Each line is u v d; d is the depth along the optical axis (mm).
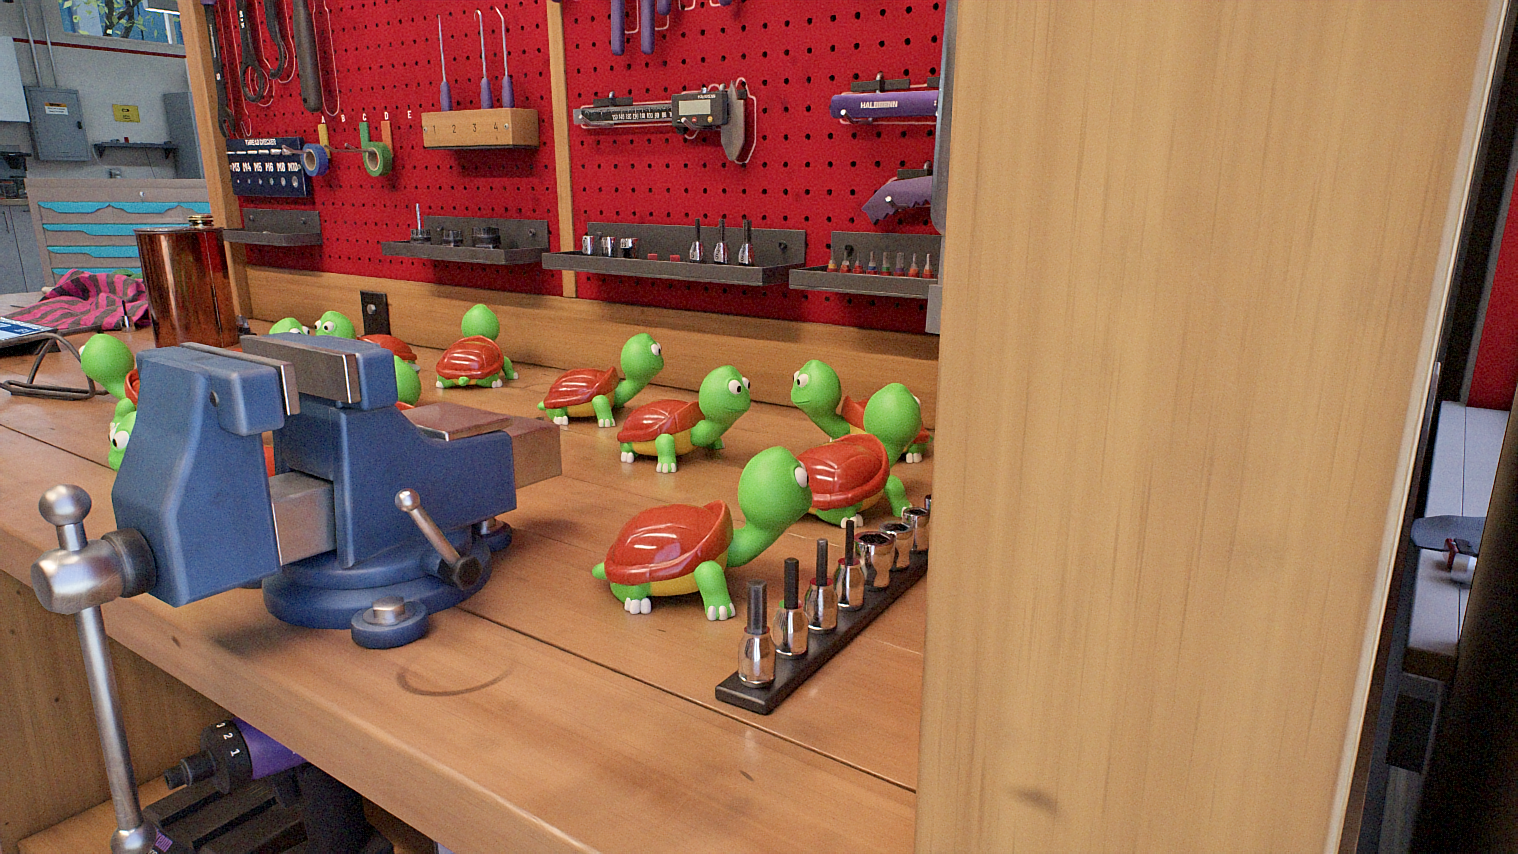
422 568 518
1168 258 181
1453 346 3204
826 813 355
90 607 431
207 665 497
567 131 1083
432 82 1204
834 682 447
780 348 974
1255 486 181
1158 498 192
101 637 438
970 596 222
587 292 1125
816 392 775
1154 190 180
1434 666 1119
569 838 342
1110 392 193
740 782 373
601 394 912
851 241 899
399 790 405
